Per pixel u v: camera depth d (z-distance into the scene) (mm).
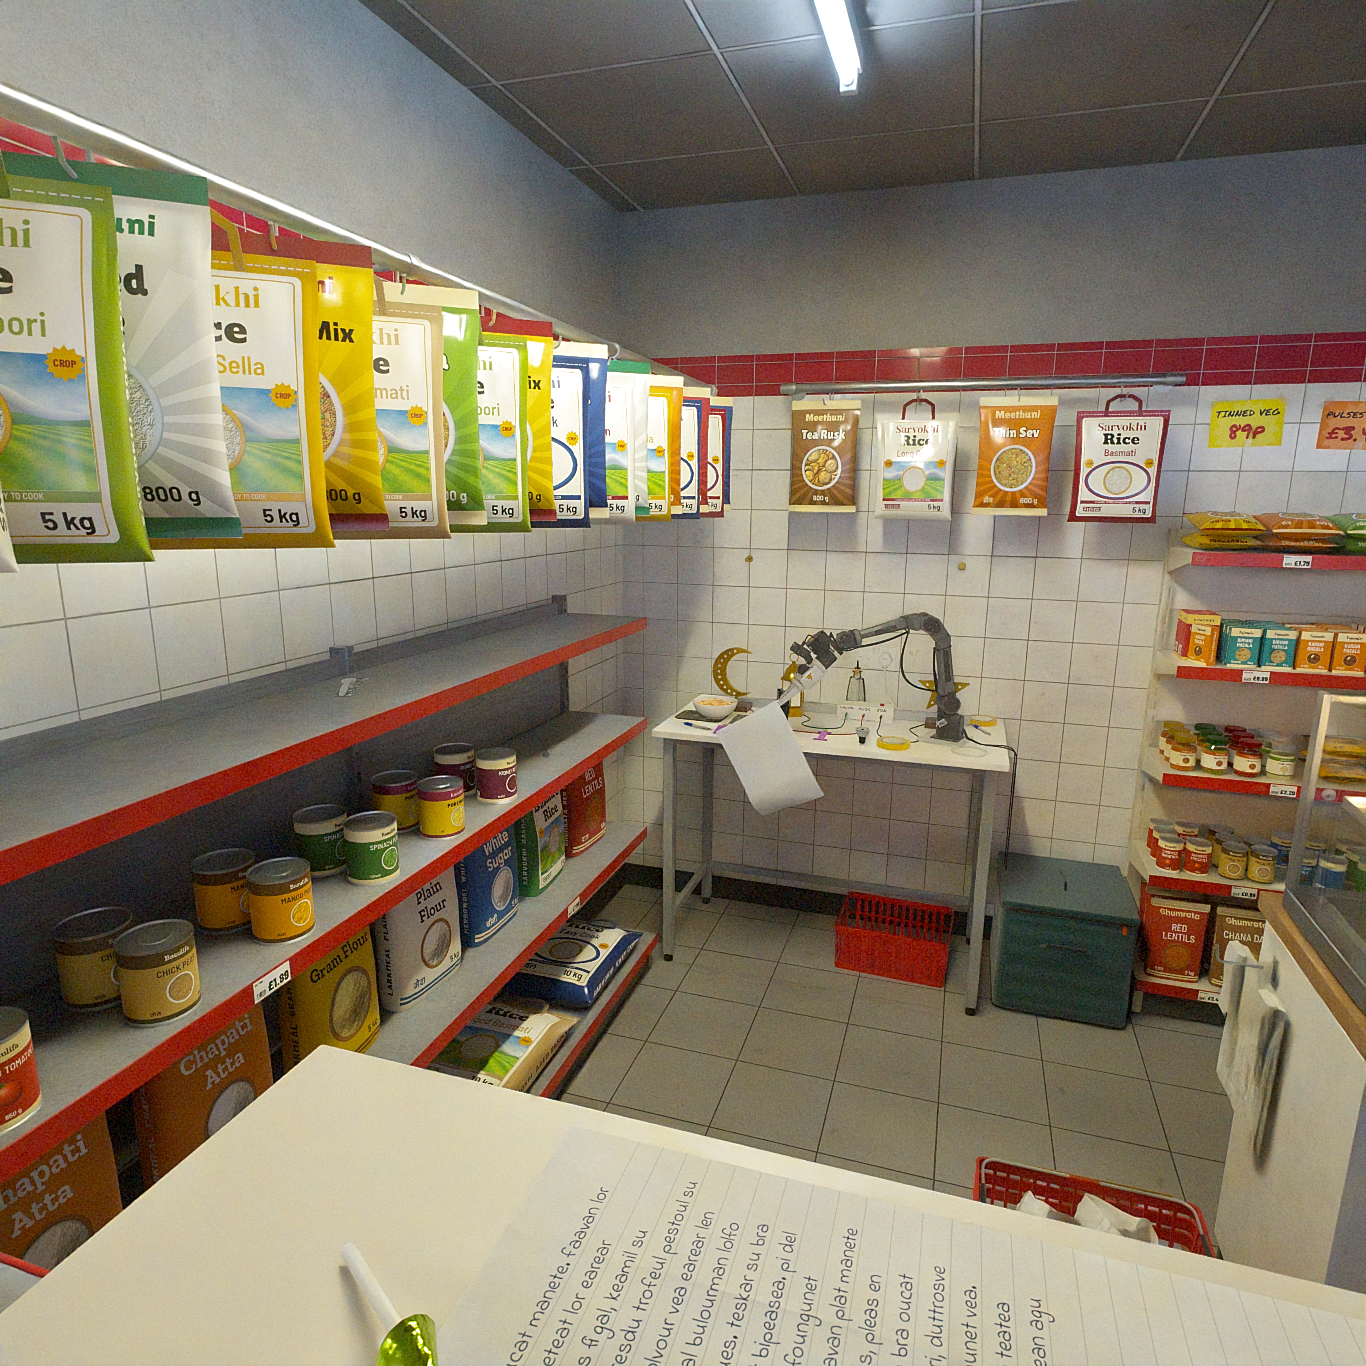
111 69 1367
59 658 1359
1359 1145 1337
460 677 1914
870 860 3480
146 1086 1334
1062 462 2977
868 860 3482
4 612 1276
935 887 3420
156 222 903
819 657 2823
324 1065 326
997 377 2985
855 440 2968
